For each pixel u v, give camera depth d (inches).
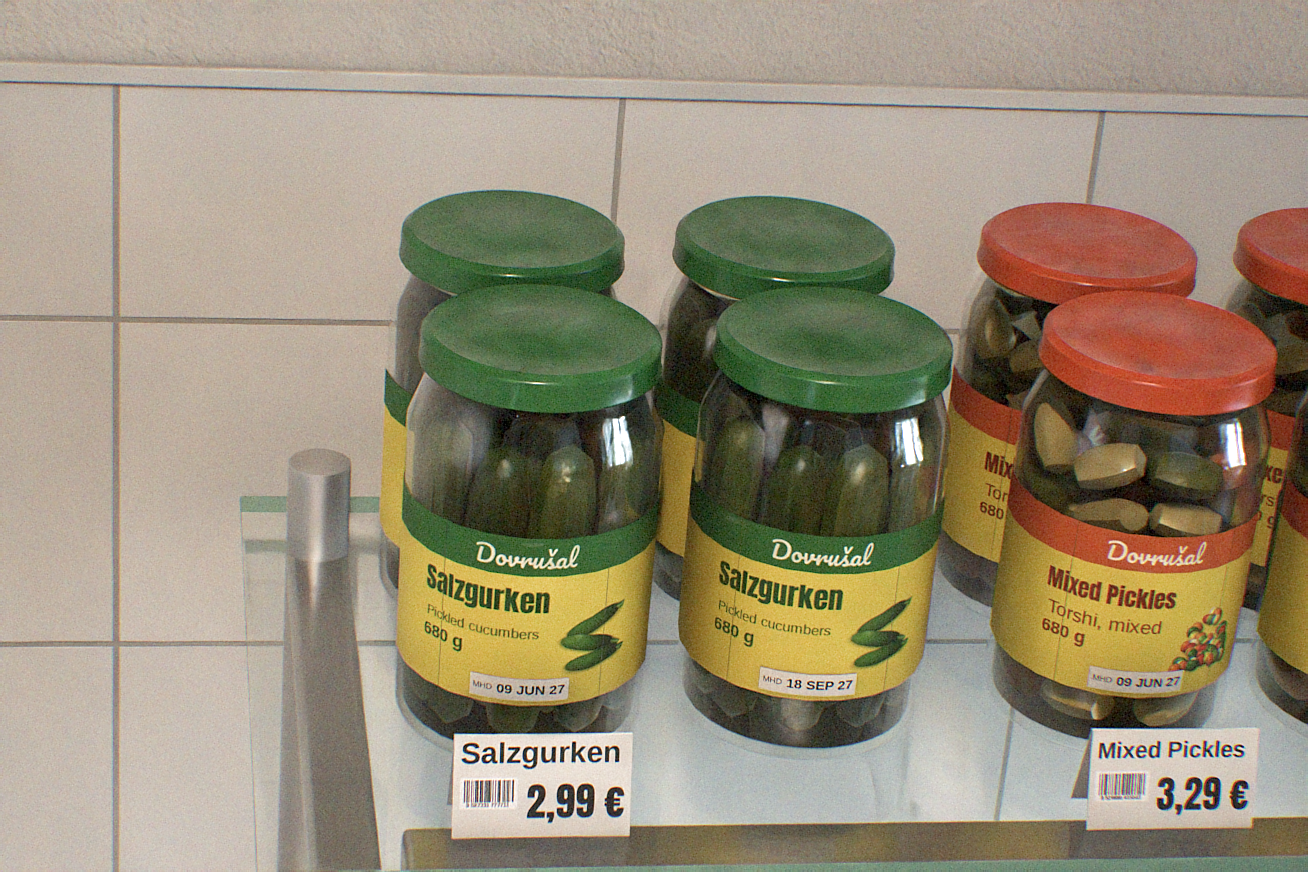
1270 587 43.55
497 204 44.18
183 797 51.83
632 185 48.07
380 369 48.84
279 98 46.58
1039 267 43.58
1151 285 43.48
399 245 47.94
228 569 50.03
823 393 39.41
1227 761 41.03
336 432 49.22
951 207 49.04
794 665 41.01
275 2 46.03
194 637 50.50
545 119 47.36
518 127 47.36
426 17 46.48
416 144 47.24
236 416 48.83
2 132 46.18
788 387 39.52
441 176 47.53
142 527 49.46
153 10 45.81
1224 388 40.28
